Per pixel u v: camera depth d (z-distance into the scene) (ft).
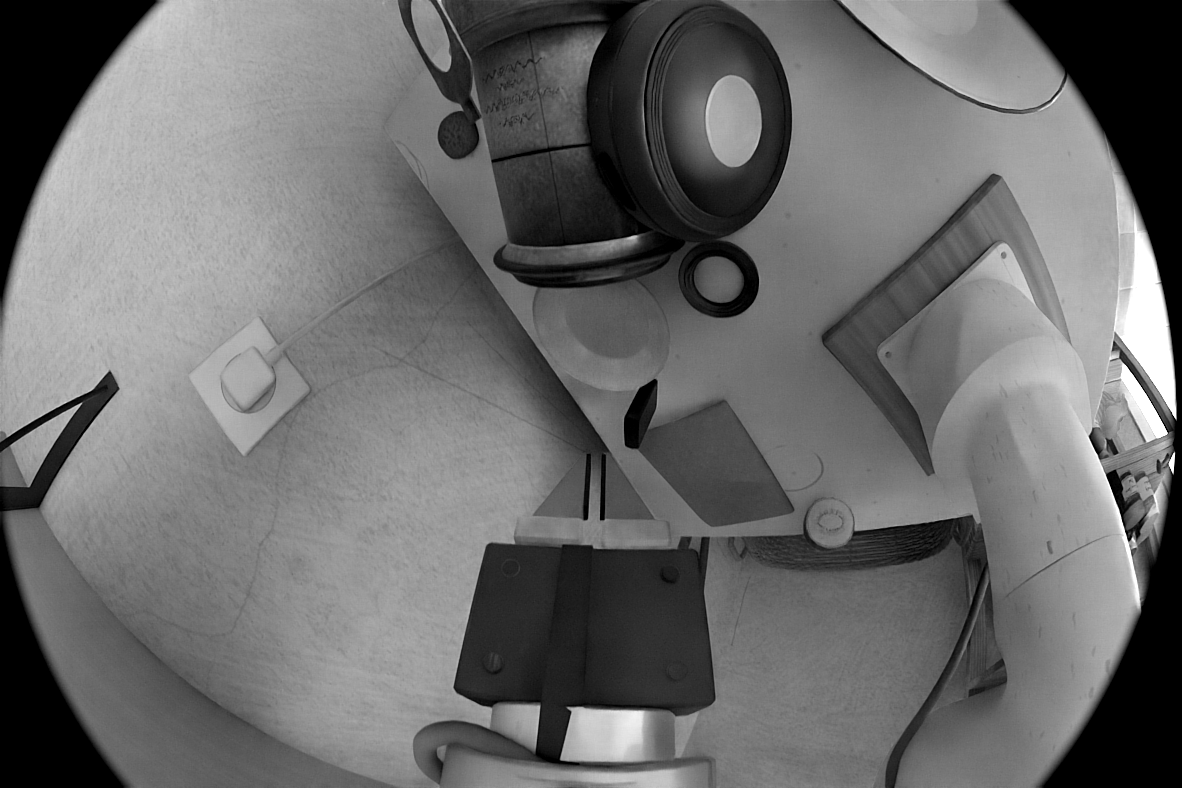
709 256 0.713
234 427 0.637
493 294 1.414
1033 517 0.194
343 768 0.582
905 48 0.191
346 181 0.941
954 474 0.461
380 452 0.988
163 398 0.492
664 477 1.289
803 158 0.496
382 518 0.954
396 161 1.099
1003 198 0.265
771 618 2.580
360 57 0.910
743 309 0.758
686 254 0.737
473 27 0.281
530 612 0.327
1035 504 0.197
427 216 1.204
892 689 1.441
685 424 1.061
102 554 0.260
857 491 0.949
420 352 1.139
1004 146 0.208
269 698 0.525
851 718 1.485
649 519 0.449
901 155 0.381
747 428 1.004
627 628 0.312
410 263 1.056
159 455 0.469
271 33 0.521
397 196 1.104
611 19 0.288
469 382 1.275
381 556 0.925
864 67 0.302
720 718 2.097
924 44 0.177
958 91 0.170
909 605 1.829
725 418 0.982
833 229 0.559
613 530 0.429
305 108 0.768
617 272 0.535
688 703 0.248
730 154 0.405
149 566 0.380
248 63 0.504
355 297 0.902
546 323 1.010
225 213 0.613
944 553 1.878
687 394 1.023
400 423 1.053
